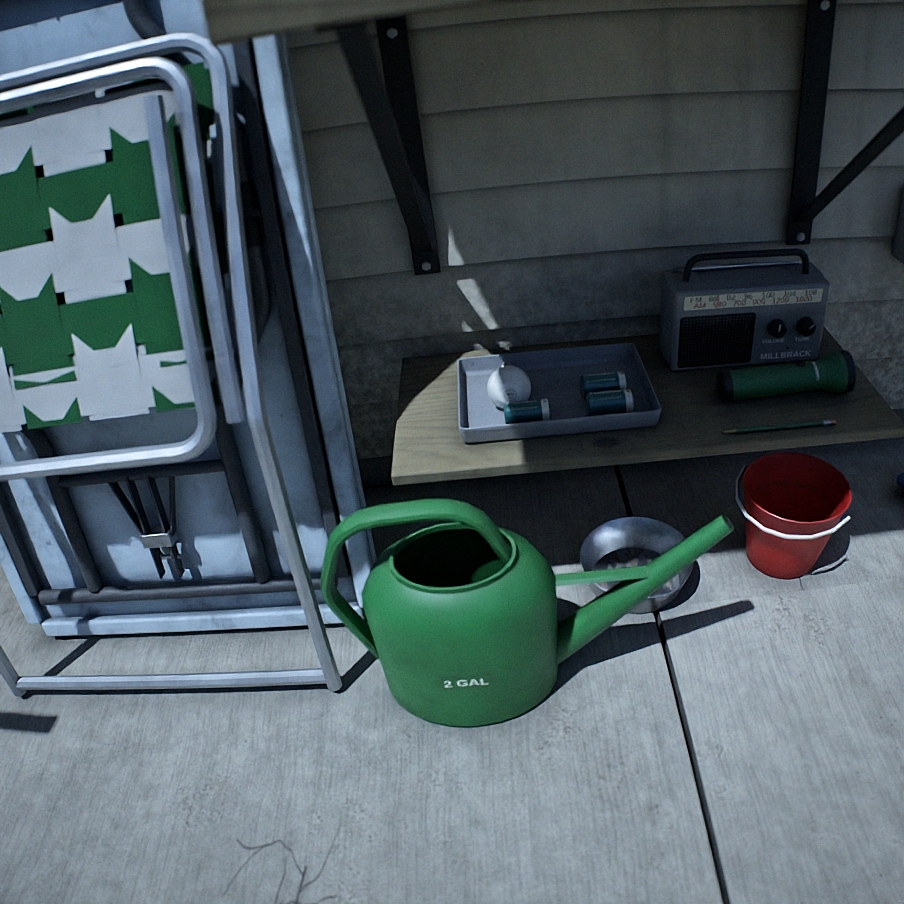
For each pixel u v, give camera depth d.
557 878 0.775
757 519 1.027
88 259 0.761
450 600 0.822
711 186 1.006
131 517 1.013
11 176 0.732
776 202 1.016
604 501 1.264
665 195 1.015
